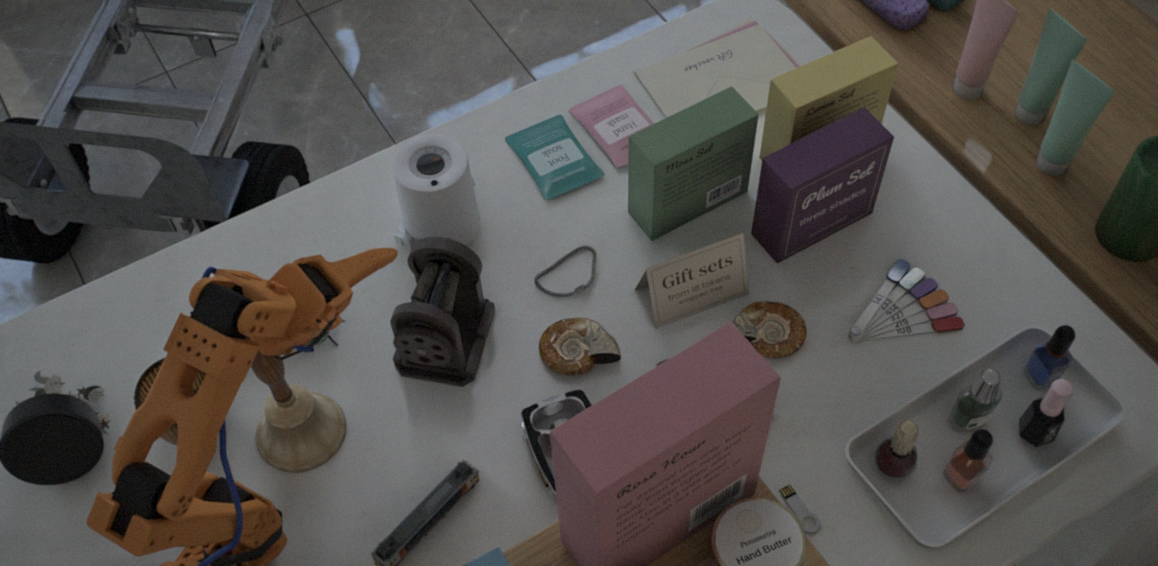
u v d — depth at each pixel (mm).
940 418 1096
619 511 814
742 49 1368
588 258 1215
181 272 1223
